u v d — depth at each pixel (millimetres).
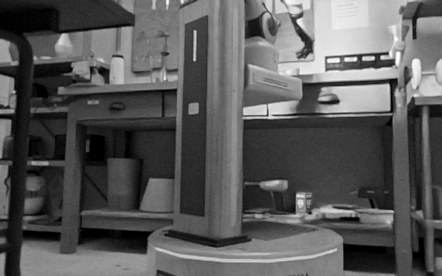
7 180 2684
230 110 1102
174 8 2615
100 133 2712
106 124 2159
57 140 2579
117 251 2115
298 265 994
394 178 1631
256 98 1347
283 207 2156
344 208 1829
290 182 2315
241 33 1156
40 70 2767
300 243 1088
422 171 1689
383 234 1701
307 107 1736
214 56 1105
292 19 1675
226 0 1122
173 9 2616
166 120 1938
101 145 2600
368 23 2281
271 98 1344
